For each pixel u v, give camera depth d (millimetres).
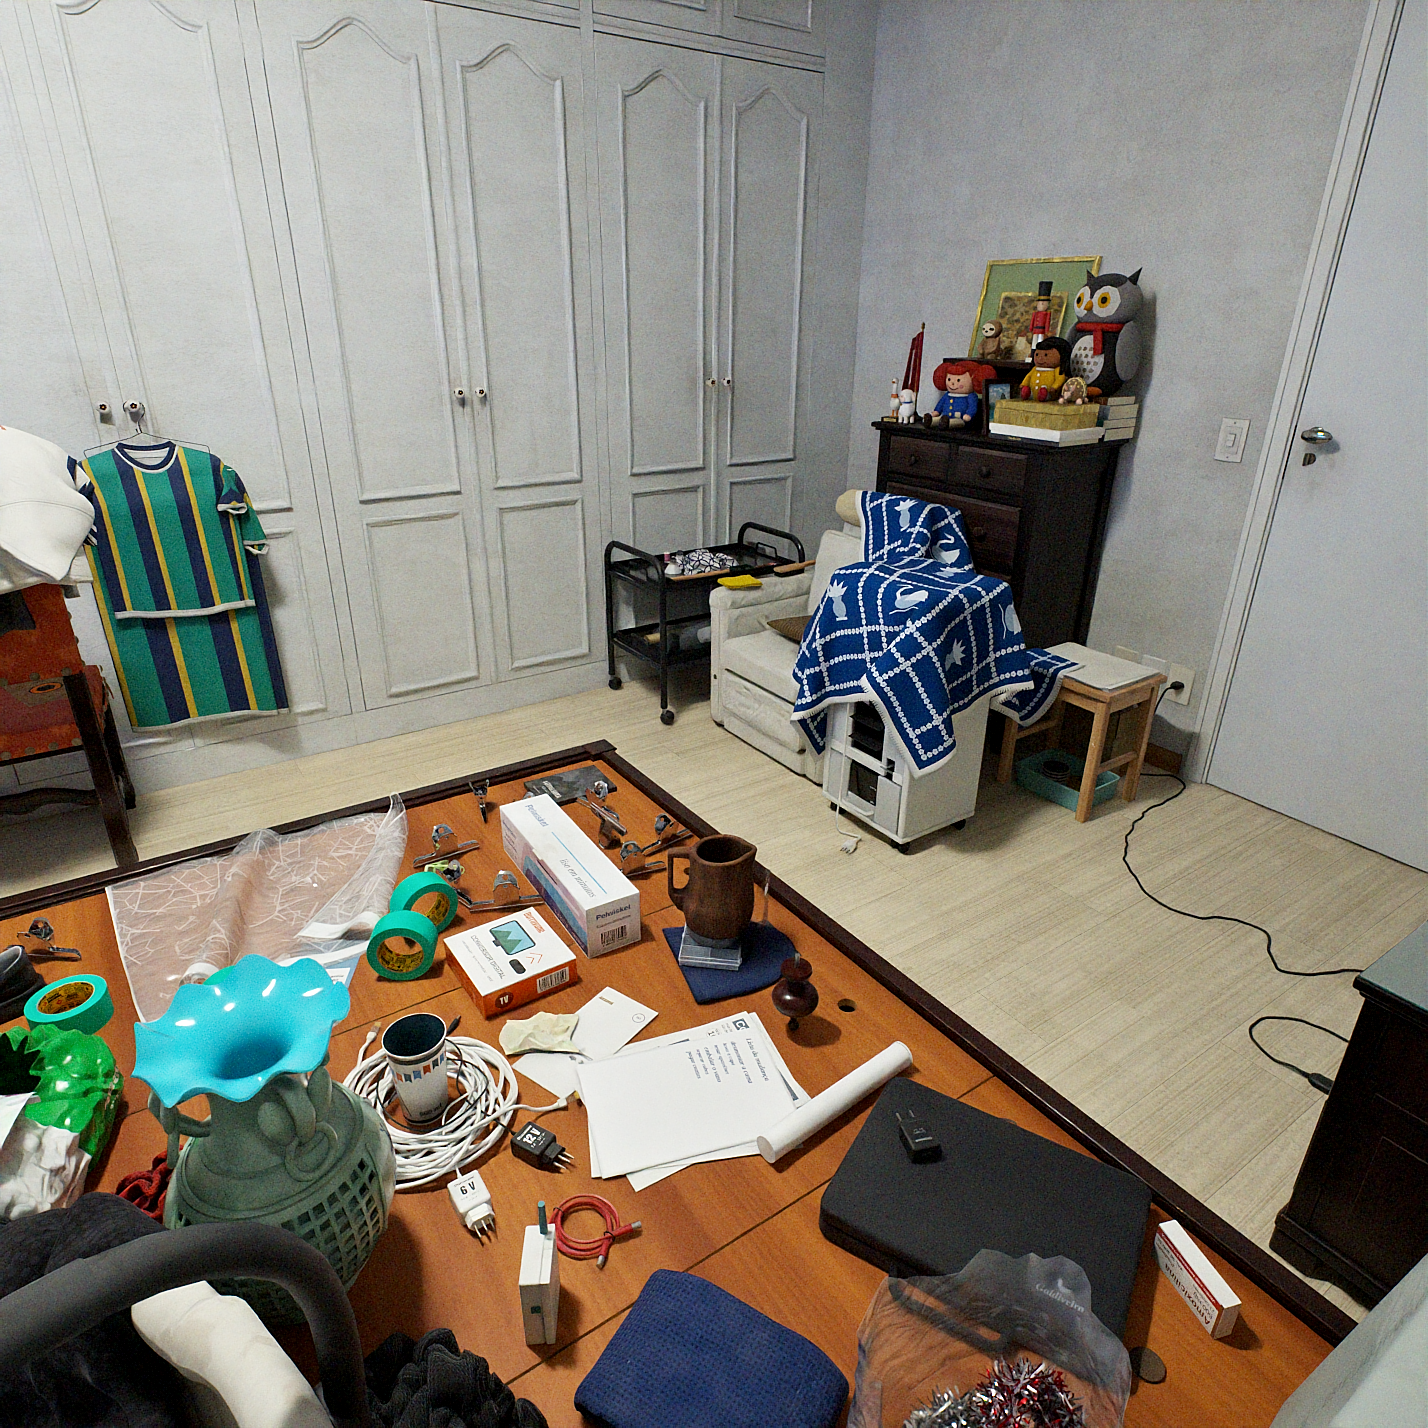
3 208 2233
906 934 2246
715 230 3290
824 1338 1055
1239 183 2508
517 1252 1148
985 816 2775
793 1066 1435
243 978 1034
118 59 2259
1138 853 2591
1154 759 3088
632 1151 1280
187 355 2541
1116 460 2955
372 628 3088
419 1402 933
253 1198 953
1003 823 2738
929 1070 1429
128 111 2301
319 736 3111
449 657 3278
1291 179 2405
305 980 1038
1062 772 2943
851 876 2475
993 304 3196
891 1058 1400
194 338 2537
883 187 3525
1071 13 2784
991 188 3141
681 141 3118
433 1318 1073
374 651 3118
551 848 1809
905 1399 997
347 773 3000
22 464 1939
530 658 3457
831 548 3180
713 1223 1187
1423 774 2456
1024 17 2910
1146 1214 1147
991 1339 1055
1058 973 2117
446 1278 1117
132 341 2452
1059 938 2236
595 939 1661
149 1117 1335
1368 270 2312
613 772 2341
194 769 2920
